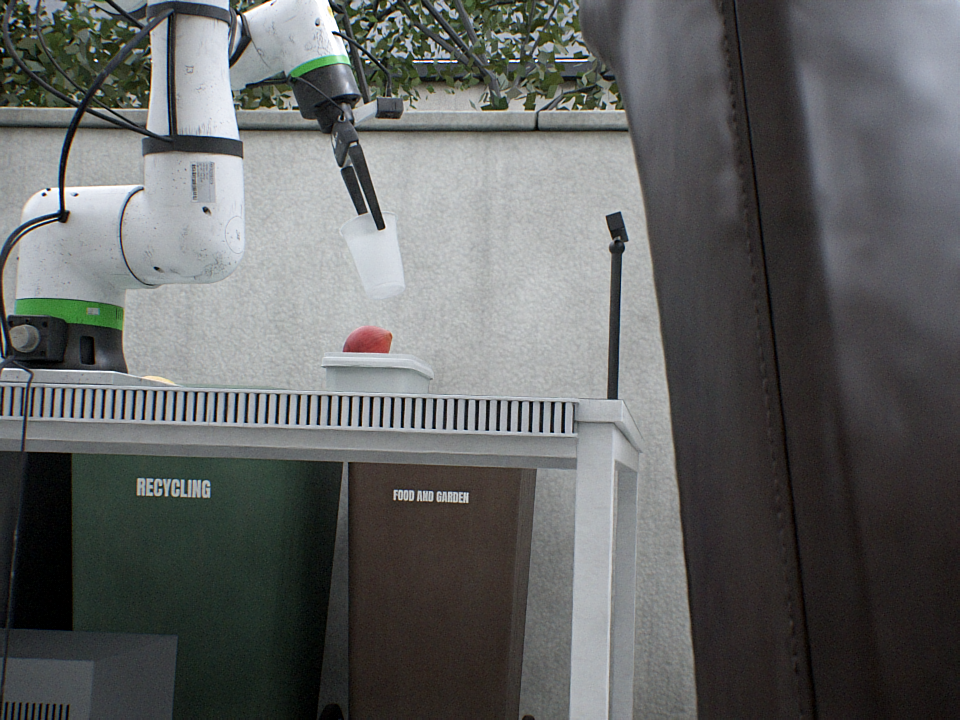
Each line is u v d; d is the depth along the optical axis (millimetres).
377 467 3210
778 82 380
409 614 3185
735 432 360
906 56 397
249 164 3989
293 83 2071
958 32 409
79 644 2059
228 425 1539
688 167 395
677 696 3661
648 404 3753
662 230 405
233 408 1541
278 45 2072
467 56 8146
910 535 343
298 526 3233
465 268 3866
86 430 1605
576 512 1514
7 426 1618
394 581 3193
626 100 437
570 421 1486
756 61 384
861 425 349
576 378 3789
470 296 3856
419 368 2037
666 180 406
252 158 3989
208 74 1652
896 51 396
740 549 352
